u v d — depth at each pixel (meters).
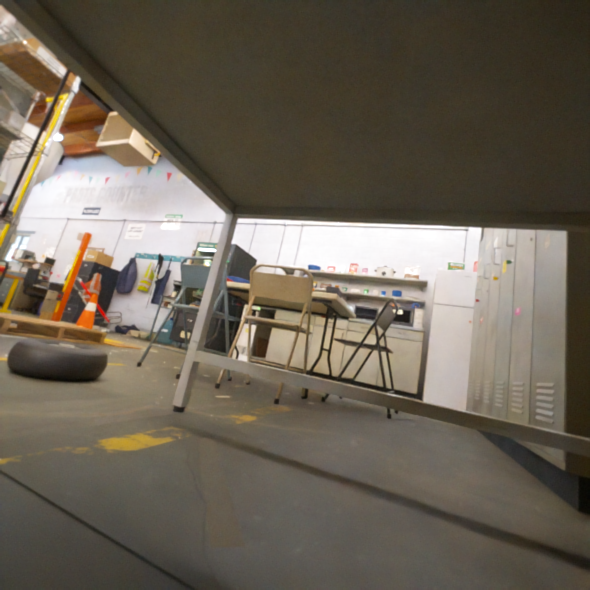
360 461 0.907
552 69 0.486
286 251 5.476
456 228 4.544
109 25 0.564
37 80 1.840
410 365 3.704
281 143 0.788
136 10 0.527
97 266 6.292
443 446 1.378
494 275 2.068
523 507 0.799
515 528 0.658
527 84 0.517
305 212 1.093
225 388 1.765
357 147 0.747
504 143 0.647
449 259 4.477
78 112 6.913
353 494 0.663
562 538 0.656
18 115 1.675
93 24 0.568
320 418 1.446
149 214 7.018
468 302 3.540
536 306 1.245
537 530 0.671
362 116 0.652
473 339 2.566
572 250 1.026
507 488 0.937
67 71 0.670
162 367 2.125
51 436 0.645
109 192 7.776
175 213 6.732
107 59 0.639
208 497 0.528
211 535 0.428
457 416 0.784
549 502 0.884
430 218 0.946
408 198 0.916
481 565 0.491
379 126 0.669
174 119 0.780
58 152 3.458
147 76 0.662
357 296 4.691
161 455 0.662
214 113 0.731
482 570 0.478
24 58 1.692
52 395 0.939
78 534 0.379
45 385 1.038
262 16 0.495
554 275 1.106
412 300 4.257
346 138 0.725
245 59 0.576
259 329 4.711
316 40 0.516
